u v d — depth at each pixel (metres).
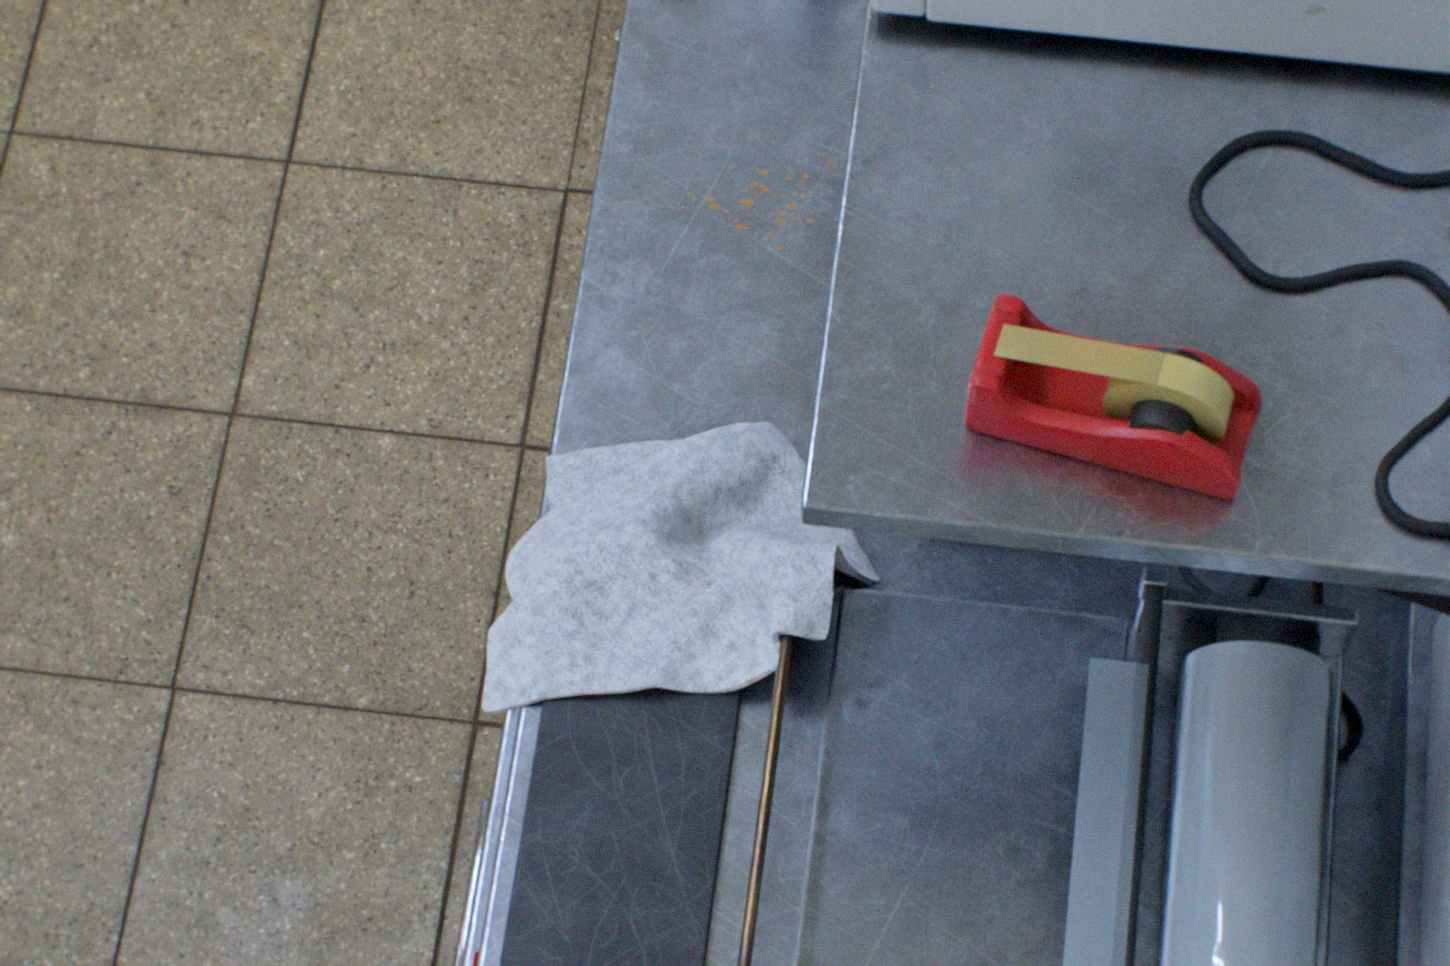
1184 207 1.692
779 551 1.894
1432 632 1.956
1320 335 1.660
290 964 2.887
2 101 3.269
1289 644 1.928
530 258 3.189
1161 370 1.572
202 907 2.910
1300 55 1.711
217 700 2.995
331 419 3.116
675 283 2.153
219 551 3.058
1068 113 1.717
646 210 2.176
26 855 2.932
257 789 2.957
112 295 3.175
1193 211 1.687
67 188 3.226
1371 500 1.620
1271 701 1.822
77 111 3.264
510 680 1.956
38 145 3.247
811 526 2.046
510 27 3.302
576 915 1.882
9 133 3.255
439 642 3.017
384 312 3.164
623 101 2.213
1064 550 1.631
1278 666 1.832
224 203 3.218
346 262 3.188
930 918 1.868
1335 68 1.728
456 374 3.135
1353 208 1.691
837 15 2.241
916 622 1.946
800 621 1.876
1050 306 1.668
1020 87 1.724
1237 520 1.616
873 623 1.946
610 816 1.908
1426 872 1.879
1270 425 1.638
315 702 2.993
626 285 2.152
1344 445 1.633
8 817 2.947
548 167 3.232
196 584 3.045
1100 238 1.685
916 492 1.624
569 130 3.250
